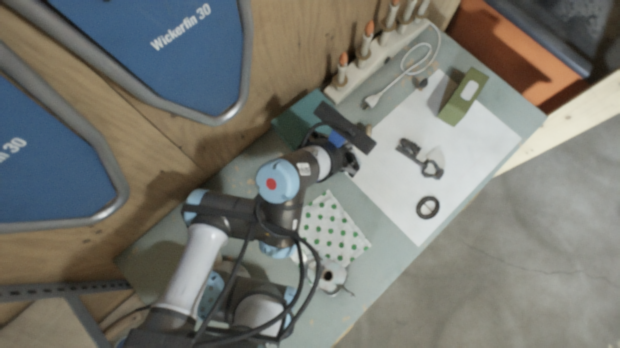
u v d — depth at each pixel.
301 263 0.464
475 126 0.925
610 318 1.580
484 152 0.904
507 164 1.303
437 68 0.978
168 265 0.820
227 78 0.537
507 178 1.774
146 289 0.805
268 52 0.653
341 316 0.788
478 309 1.591
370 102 0.928
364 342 1.551
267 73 0.707
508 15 0.958
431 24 1.013
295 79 0.820
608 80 0.809
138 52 0.388
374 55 0.916
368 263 0.822
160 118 0.567
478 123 0.928
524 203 1.736
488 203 1.736
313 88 0.940
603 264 1.650
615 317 1.581
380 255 0.827
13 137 0.355
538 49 0.978
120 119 0.504
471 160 0.897
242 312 0.544
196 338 0.394
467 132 0.920
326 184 0.879
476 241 1.681
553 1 0.968
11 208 0.419
